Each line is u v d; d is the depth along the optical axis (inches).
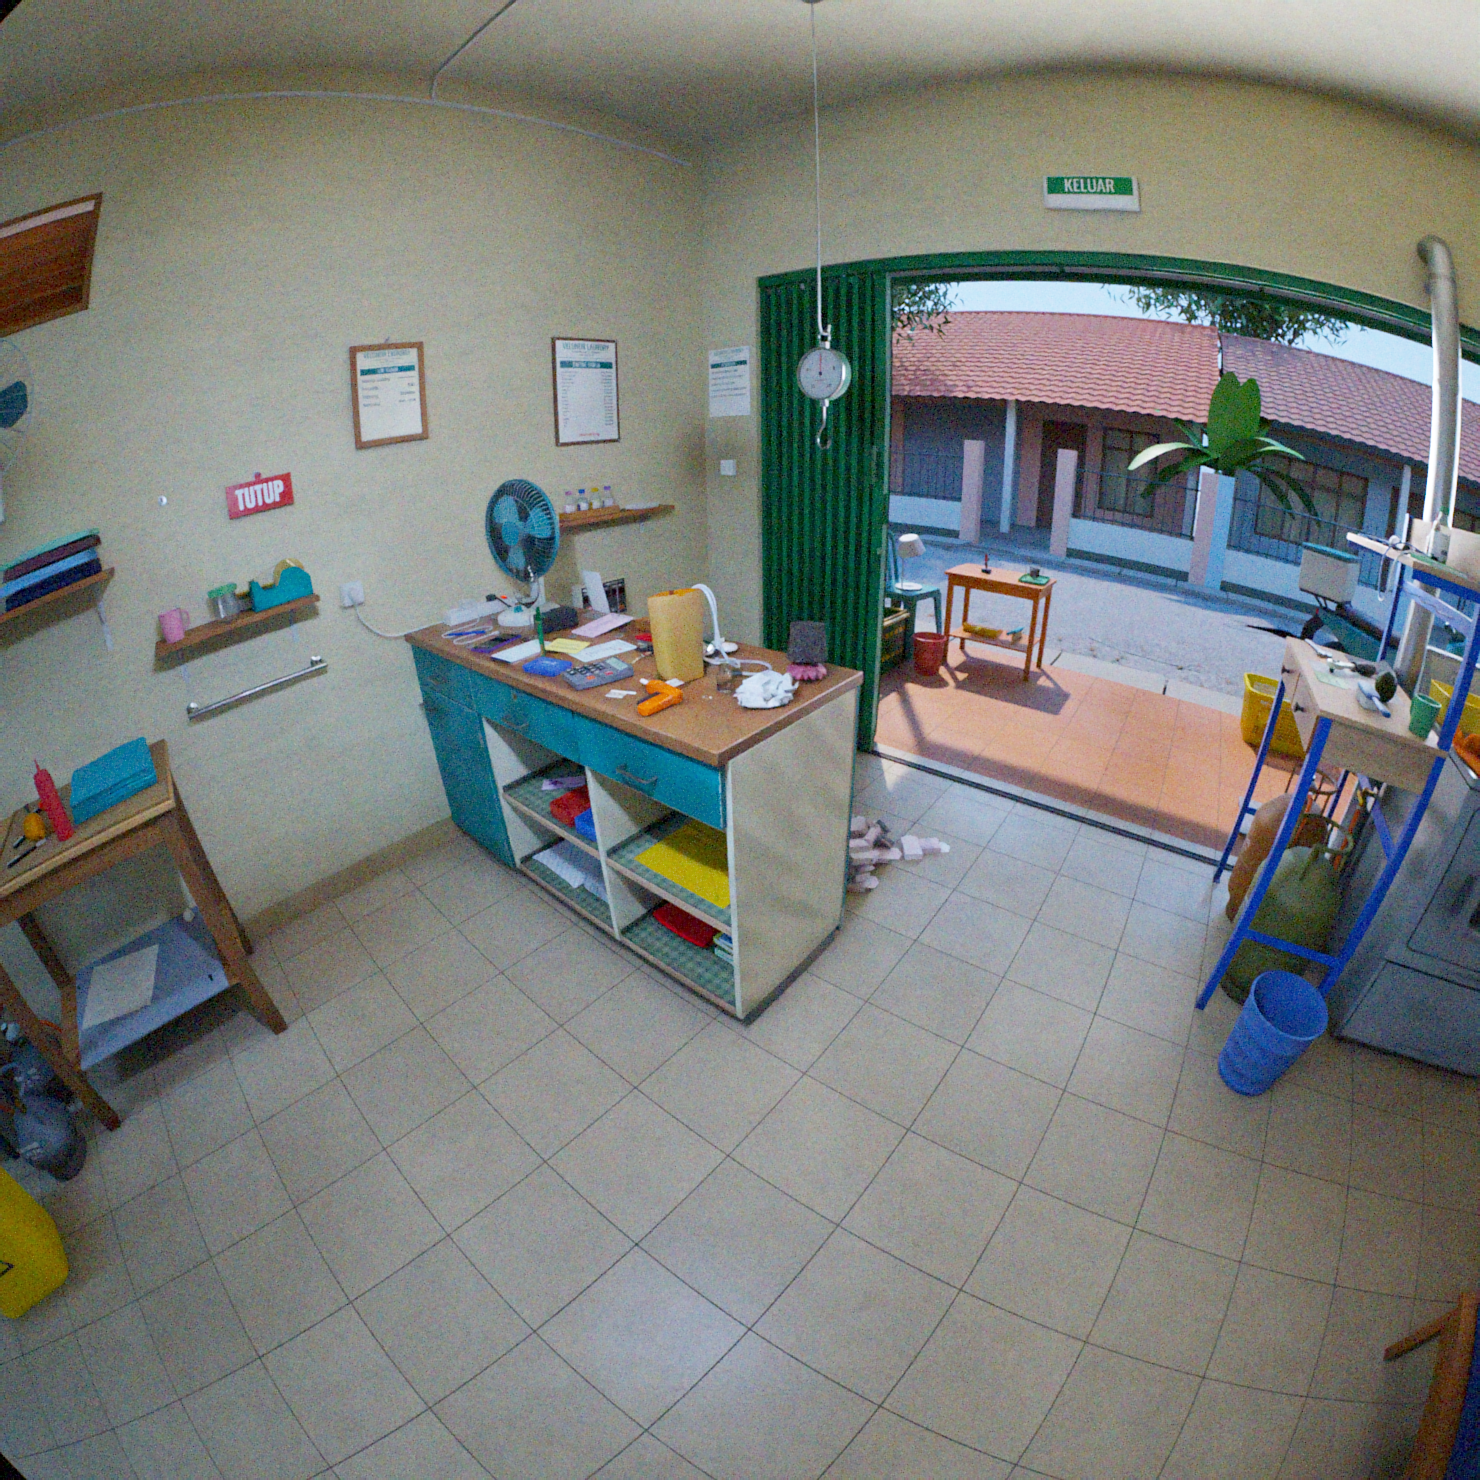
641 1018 63.52
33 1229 15.89
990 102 57.07
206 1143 39.19
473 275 67.36
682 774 50.16
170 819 42.34
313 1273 31.47
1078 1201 41.48
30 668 36.58
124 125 18.16
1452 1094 35.69
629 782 55.34
